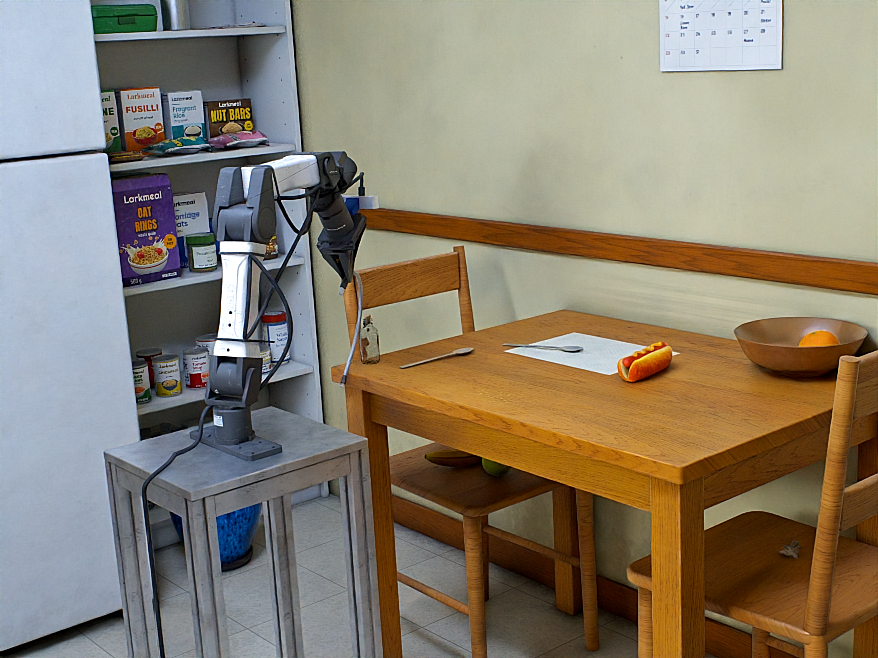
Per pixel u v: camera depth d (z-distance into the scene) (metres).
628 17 2.674
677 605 1.965
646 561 2.240
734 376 2.340
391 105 3.359
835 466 1.853
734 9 2.457
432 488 2.662
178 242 3.675
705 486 1.990
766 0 2.398
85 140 2.892
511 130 3.018
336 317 3.757
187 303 3.852
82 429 2.990
